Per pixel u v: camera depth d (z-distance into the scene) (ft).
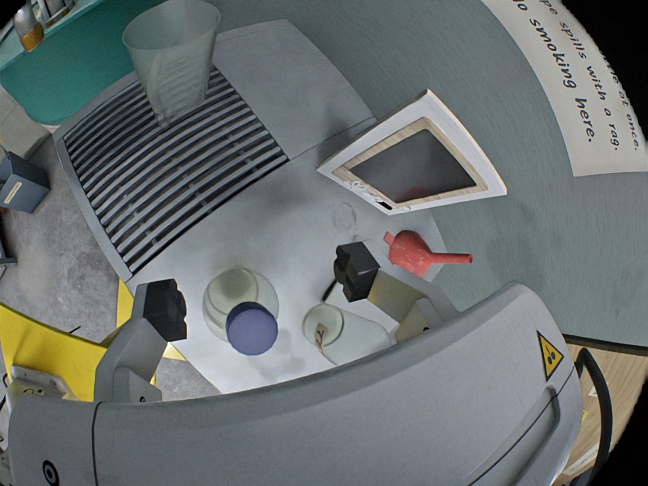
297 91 1.094
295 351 1.129
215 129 0.980
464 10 0.378
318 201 1.147
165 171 0.906
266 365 1.081
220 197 0.995
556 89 0.292
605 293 0.398
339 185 1.185
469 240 1.376
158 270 0.912
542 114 0.455
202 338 0.980
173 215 0.929
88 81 0.835
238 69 0.980
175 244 0.935
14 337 0.509
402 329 0.243
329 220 1.169
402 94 1.085
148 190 0.966
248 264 1.044
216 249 0.996
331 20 0.955
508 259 1.131
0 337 0.449
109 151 0.872
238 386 1.036
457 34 0.528
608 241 0.334
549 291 0.878
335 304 1.193
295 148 1.101
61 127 0.660
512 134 0.683
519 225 0.938
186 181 0.941
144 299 0.220
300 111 1.104
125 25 0.635
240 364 1.039
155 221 0.913
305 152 1.119
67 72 0.607
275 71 1.048
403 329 0.241
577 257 0.595
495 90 0.605
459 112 0.875
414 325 0.220
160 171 0.898
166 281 0.240
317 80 1.132
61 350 0.642
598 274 0.448
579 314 0.642
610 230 0.305
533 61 0.304
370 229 1.254
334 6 0.841
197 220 1.055
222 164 1.082
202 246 0.975
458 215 1.346
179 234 1.028
